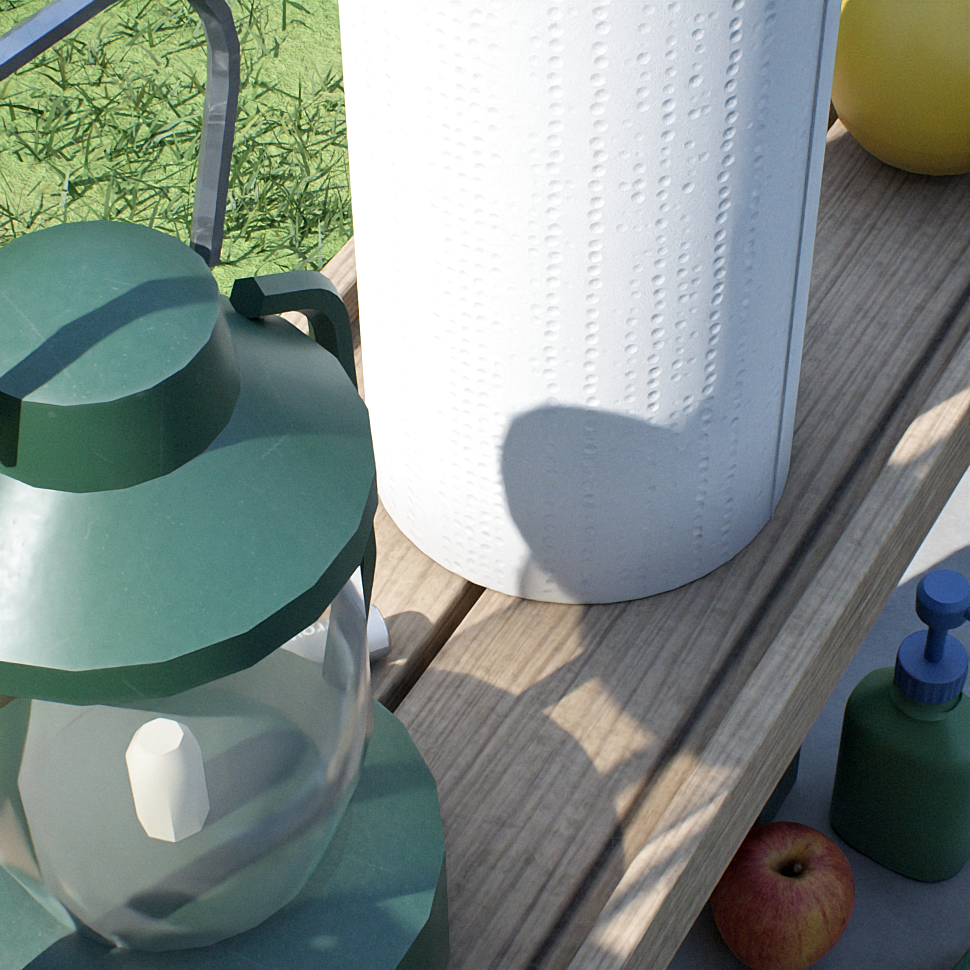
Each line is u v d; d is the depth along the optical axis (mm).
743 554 691
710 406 634
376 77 580
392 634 672
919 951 1210
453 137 571
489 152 569
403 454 669
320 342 515
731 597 680
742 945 1169
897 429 723
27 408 431
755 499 679
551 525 655
